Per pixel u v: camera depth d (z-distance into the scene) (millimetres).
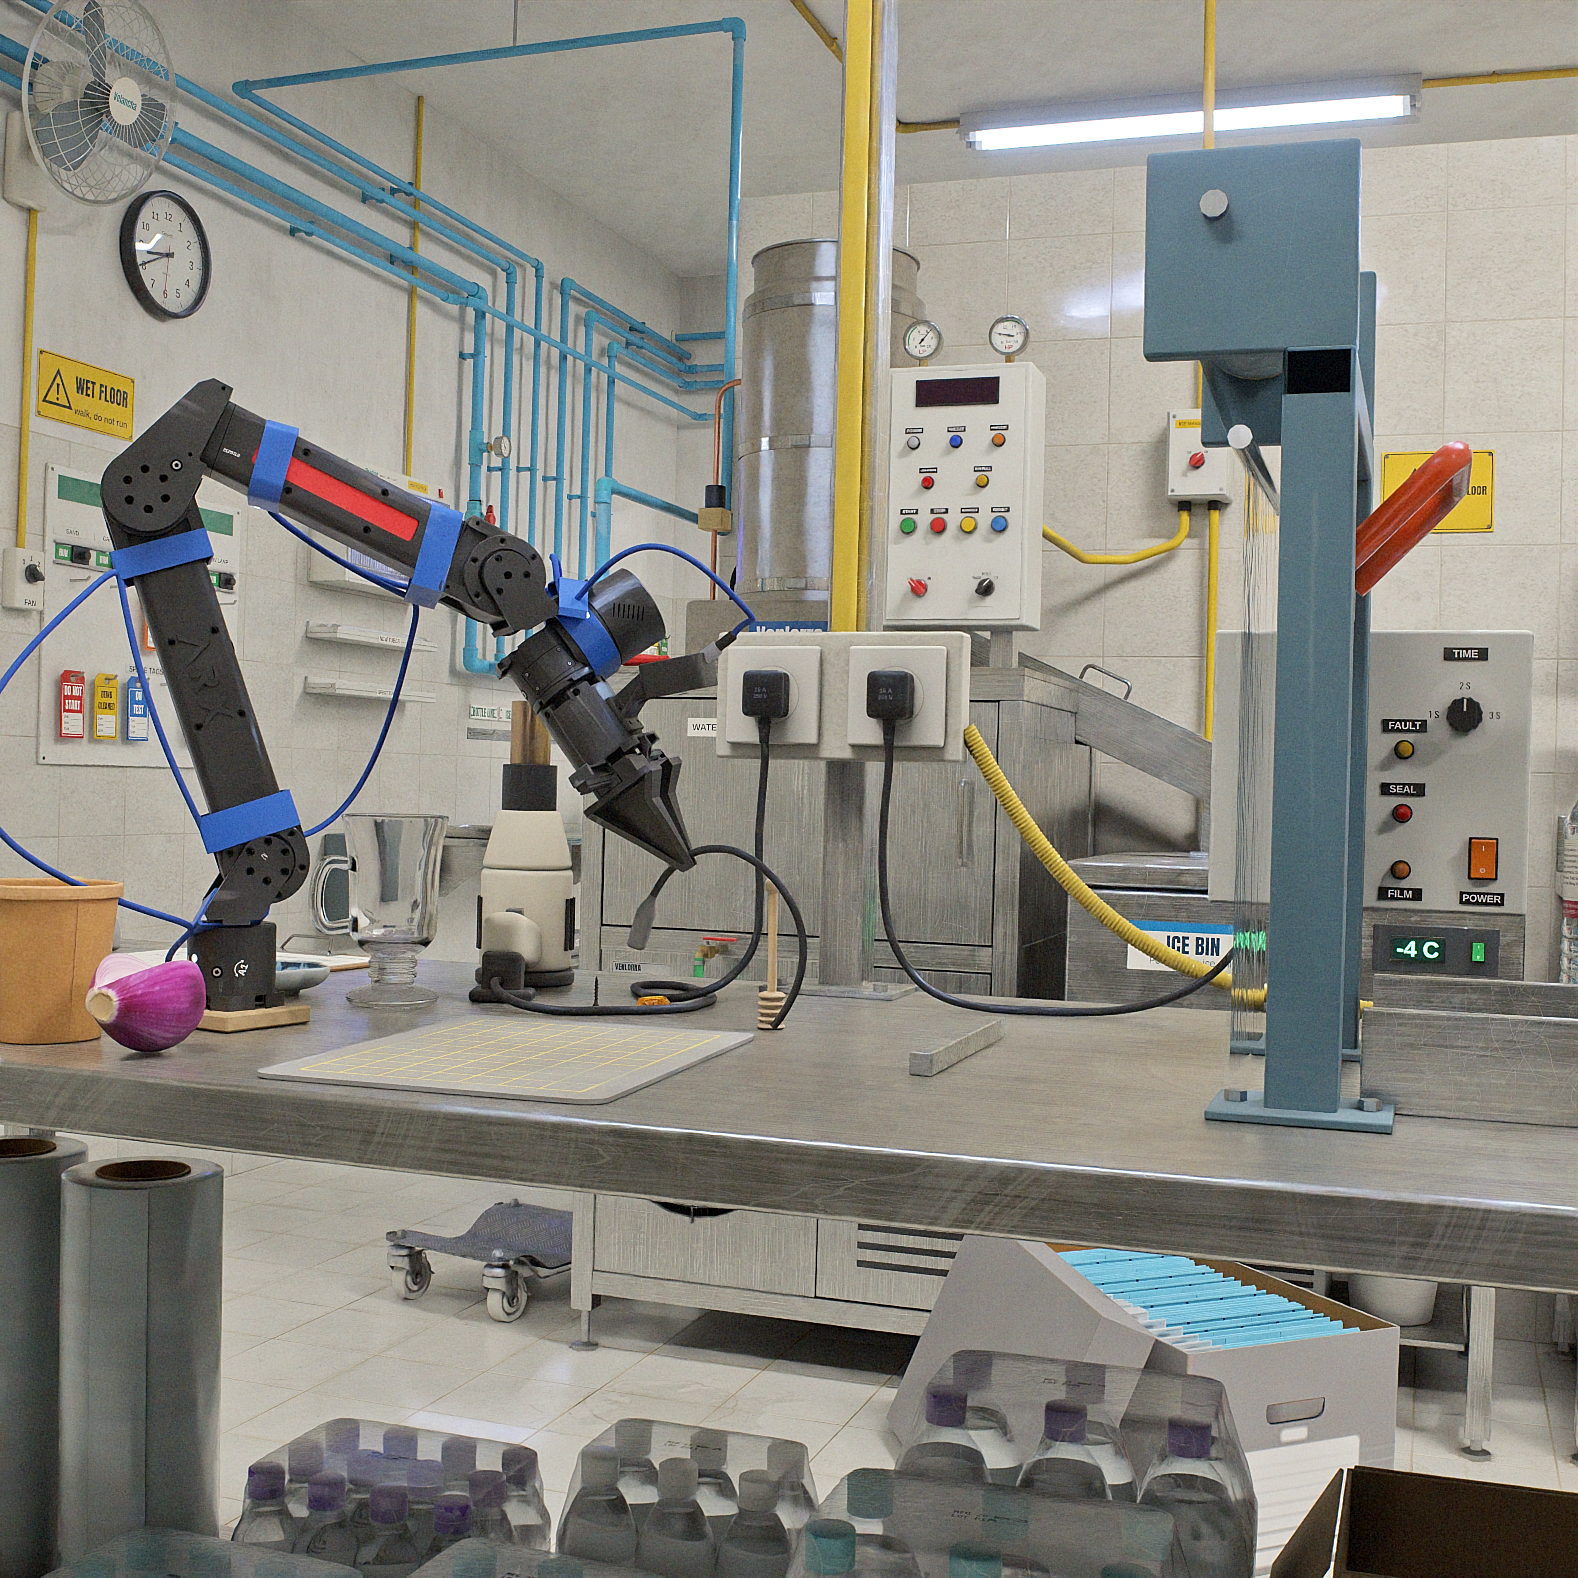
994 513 2925
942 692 1529
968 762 2921
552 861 1575
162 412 4092
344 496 1290
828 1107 1022
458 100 5084
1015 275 3631
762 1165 934
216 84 4230
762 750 1563
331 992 1490
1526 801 1268
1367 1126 982
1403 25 4394
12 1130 1881
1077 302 3590
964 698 1541
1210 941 2811
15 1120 1092
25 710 3714
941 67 4764
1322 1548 1248
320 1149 1021
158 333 4070
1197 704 3509
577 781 1278
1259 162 1034
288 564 4562
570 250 5982
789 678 1570
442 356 5238
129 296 3974
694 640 3249
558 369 5927
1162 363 3535
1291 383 1017
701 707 3073
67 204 3781
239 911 1255
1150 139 5047
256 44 4367
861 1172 916
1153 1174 869
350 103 4755
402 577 4991
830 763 1602
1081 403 3586
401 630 5071
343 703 4811
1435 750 1288
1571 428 3289
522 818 1575
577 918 6165
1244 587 1080
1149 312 1055
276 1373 2962
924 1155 906
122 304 3954
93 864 3919
